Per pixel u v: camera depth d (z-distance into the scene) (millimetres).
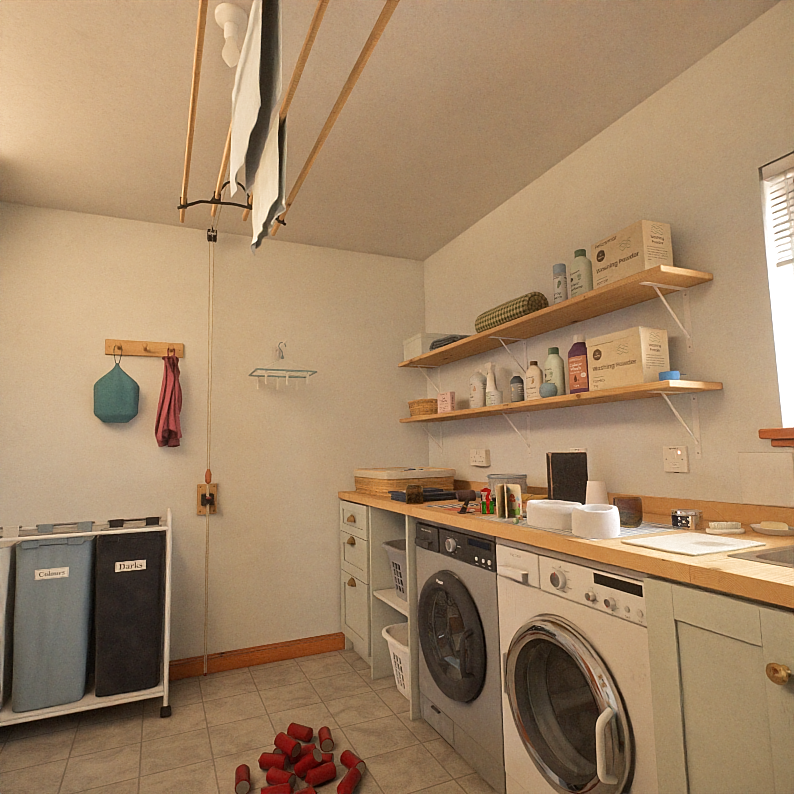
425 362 3148
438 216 2858
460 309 3085
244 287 3030
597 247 1886
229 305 2985
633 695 1228
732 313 1614
